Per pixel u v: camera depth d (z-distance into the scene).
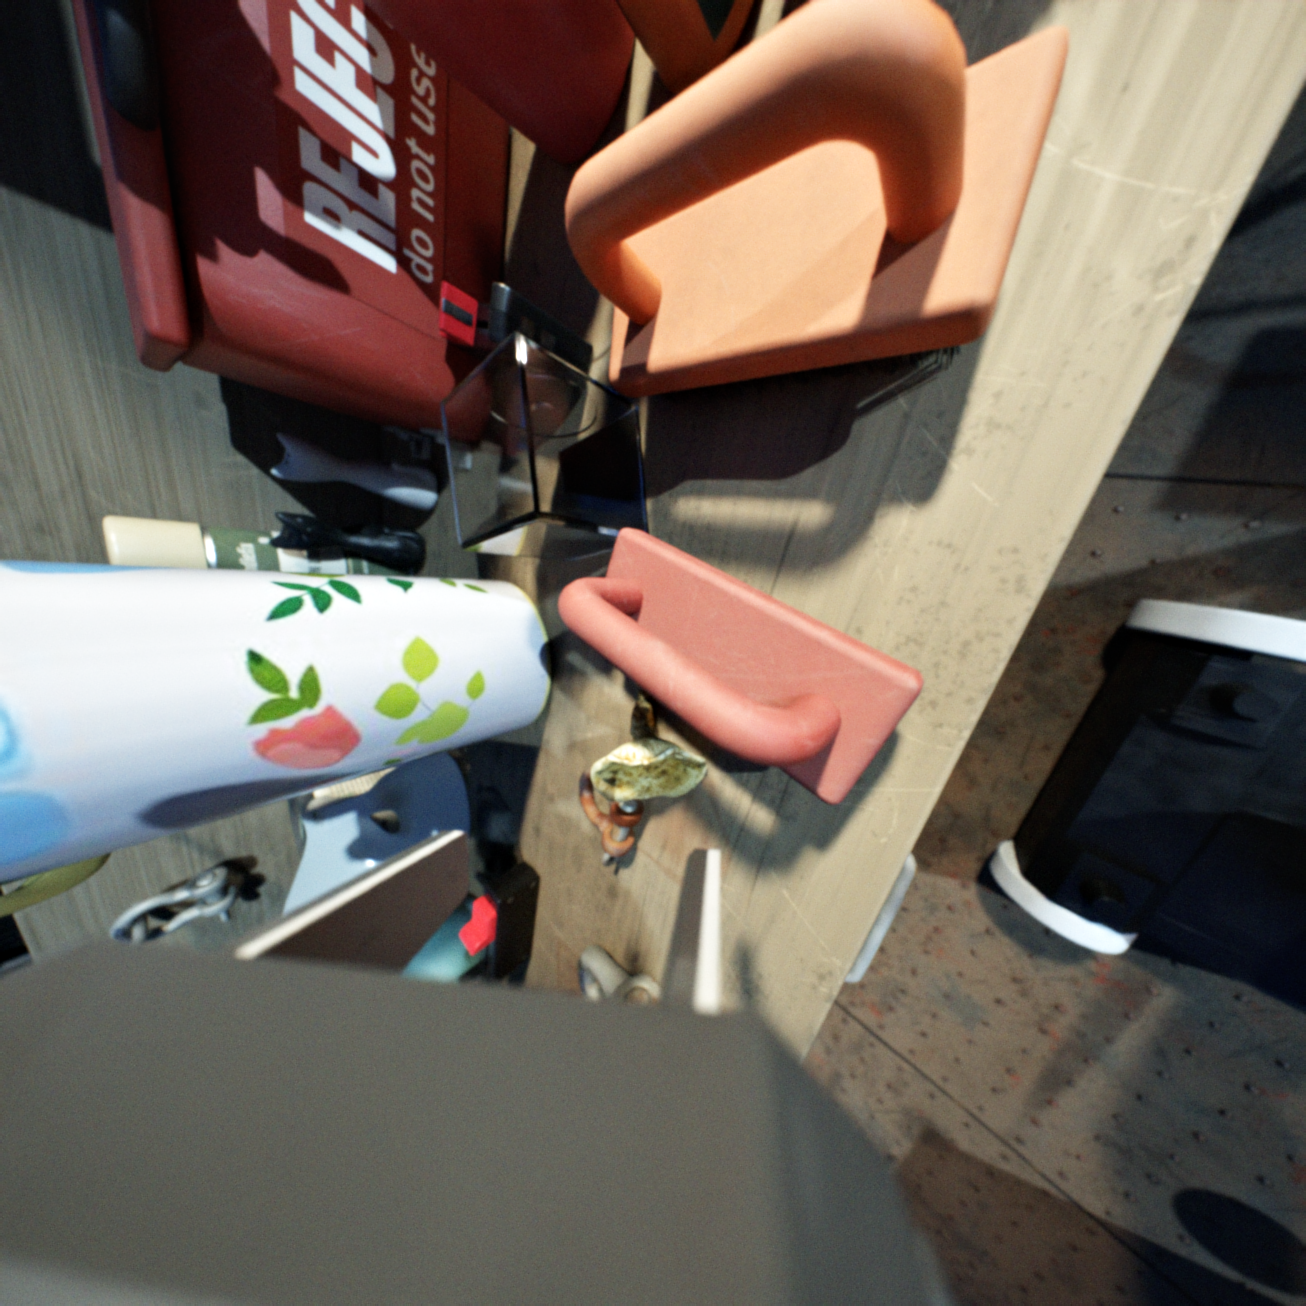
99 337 0.298
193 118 0.166
